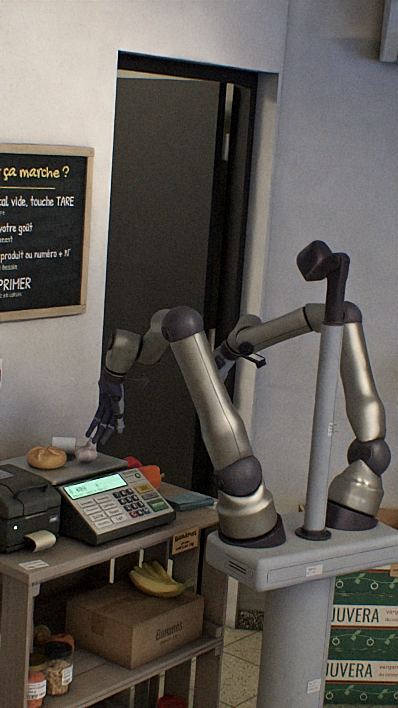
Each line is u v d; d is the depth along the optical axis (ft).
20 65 10.086
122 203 14.152
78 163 10.779
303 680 9.613
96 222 11.133
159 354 9.696
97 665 10.002
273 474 13.835
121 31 10.947
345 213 13.219
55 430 11.197
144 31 11.183
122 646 9.977
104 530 9.254
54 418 11.158
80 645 10.296
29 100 10.232
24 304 10.568
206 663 10.921
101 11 10.707
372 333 13.455
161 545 11.123
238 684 12.739
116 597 10.475
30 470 9.684
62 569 8.879
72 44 10.504
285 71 12.969
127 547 9.429
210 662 10.888
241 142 13.200
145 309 14.098
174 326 8.912
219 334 13.687
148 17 11.192
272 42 12.738
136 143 13.912
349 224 13.240
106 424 10.268
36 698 9.130
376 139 13.048
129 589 10.678
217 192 13.351
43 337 10.861
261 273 13.360
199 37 11.805
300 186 13.193
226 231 13.465
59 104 10.510
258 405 13.690
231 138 13.282
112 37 10.871
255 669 13.127
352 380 10.039
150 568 10.716
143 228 13.982
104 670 9.917
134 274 14.150
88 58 10.684
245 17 12.309
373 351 13.493
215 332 13.722
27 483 9.201
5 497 8.943
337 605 12.224
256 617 14.147
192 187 13.447
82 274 11.030
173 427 14.014
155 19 11.270
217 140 13.190
